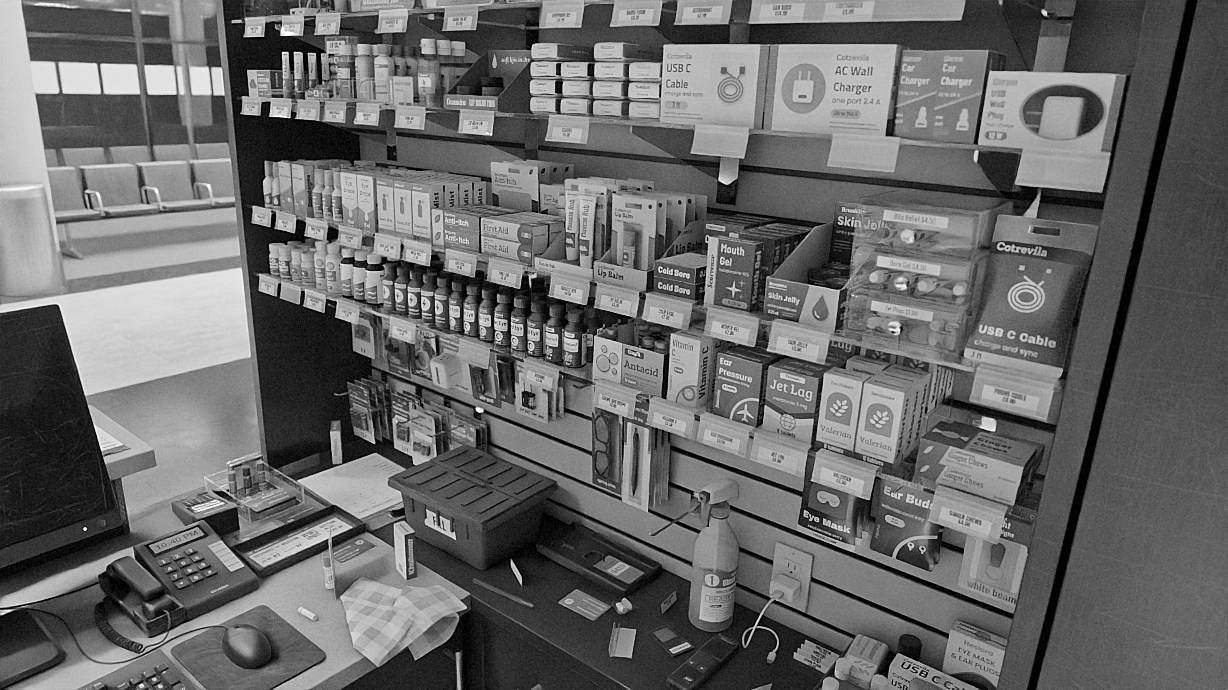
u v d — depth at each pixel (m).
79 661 1.271
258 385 1.869
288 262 1.738
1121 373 0.747
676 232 1.190
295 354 1.922
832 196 1.212
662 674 1.307
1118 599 0.790
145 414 4.422
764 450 1.026
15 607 1.362
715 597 1.388
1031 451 0.893
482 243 1.313
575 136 1.111
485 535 1.531
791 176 1.248
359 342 2.013
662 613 1.460
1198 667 0.756
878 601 1.309
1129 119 0.701
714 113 0.992
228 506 1.645
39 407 1.215
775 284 0.992
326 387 2.011
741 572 1.476
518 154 1.555
